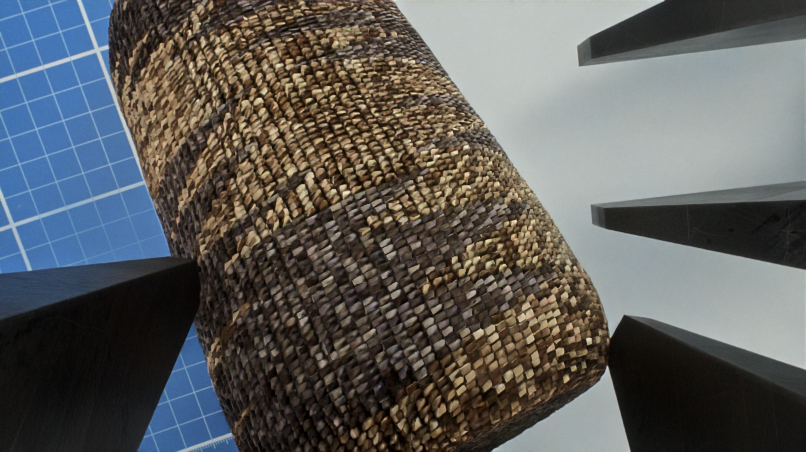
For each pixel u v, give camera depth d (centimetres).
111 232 21.9
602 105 23.1
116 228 21.9
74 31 21.4
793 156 23.8
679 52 14.0
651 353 9.9
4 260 21.7
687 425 8.6
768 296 24.1
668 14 12.2
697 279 23.8
